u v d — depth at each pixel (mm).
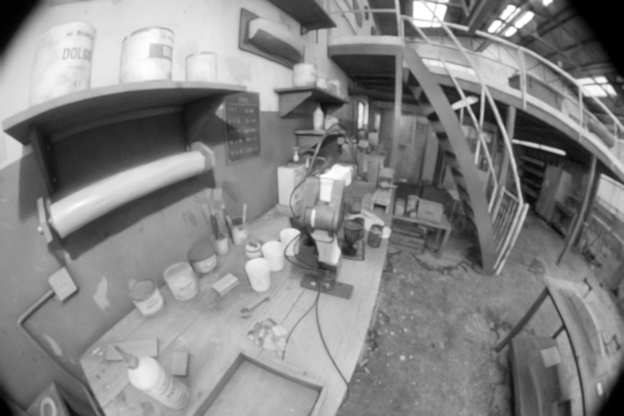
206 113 599
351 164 669
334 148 2467
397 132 1768
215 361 453
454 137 1514
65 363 232
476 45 3803
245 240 989
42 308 206
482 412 578
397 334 1355
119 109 359
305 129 1647
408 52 1318
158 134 579
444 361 1056
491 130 3365
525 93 1171
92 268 420
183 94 449
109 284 486
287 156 1487
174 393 285
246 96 926
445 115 1463
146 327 504
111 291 493
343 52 1583
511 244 1569
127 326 483
